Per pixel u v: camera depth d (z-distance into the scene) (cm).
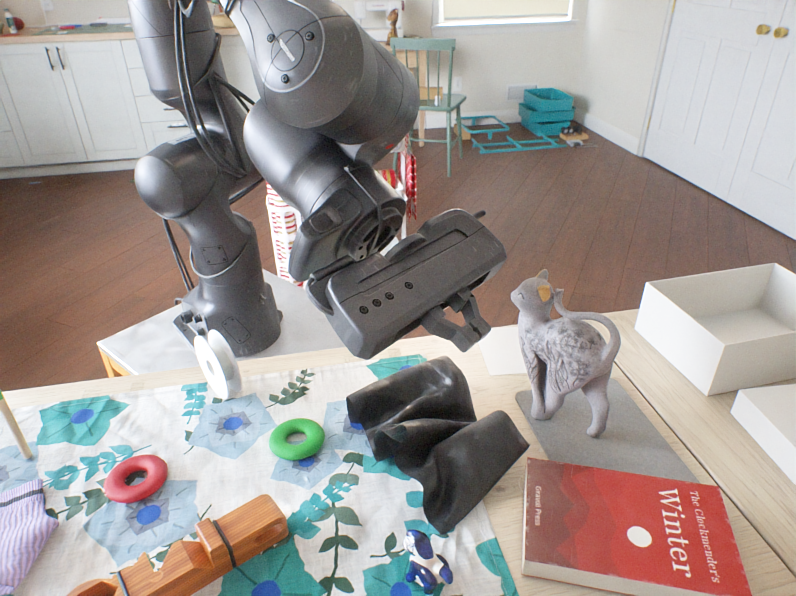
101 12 405.2
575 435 62.2
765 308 82.6
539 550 48.1
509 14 458.3
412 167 231.1
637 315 82.6
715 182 352.4
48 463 60.1
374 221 53.2
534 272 277.2
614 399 67.0
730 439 62.0
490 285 267.2
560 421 64.0
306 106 45.5
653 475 57.4
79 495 56.6
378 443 58.3
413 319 49.6
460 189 371.3
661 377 70.8
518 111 487.2
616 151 433.8
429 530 52.7
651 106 402.7
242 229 94.6
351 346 48.6
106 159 399.8
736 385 68.2
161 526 53.4
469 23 458.8
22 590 48.3
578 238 308.2
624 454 59.8
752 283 80.8
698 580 45.9
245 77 391.5
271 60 45.1
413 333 235.2
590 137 465.3
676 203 347.2
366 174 54.3
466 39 464.3
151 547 51.6
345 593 47.7
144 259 293.8
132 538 52.4
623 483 53.7
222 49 379.9
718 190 350.7
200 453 61.0
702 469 58.5
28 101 372.7
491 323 240.7
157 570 49.7
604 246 299.7
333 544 51.6
